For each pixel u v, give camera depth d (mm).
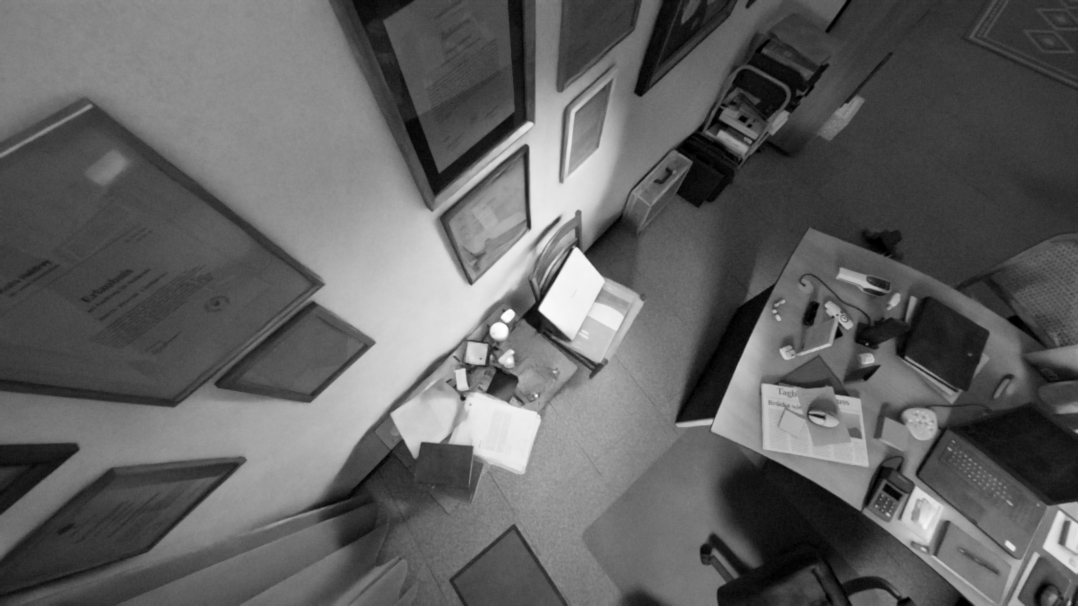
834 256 1690
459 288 1353
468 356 1559
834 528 1968
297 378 946
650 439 2115
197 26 405
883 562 1917
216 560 1083
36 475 574
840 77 2237
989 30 3301
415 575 1886
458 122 789
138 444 711
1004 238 2580
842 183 2732
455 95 733
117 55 375
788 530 1964
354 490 1969
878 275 1659
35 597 765
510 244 1426
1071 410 1462
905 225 2611
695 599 1858
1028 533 1302
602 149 1529
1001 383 1489
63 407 560
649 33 1191
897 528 1319
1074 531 1297
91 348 527
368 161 690
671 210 2643
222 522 1150
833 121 2467
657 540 1945
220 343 693
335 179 661
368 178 715
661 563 1910
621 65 1188
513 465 1449
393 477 2040
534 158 1152
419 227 937
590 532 1955
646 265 2493
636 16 1031
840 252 1697
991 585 1245
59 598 695
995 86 3075
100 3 347
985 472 1367
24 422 532
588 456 2083
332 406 1202
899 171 2772
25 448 544
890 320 1420
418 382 1670
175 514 929
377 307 1028
